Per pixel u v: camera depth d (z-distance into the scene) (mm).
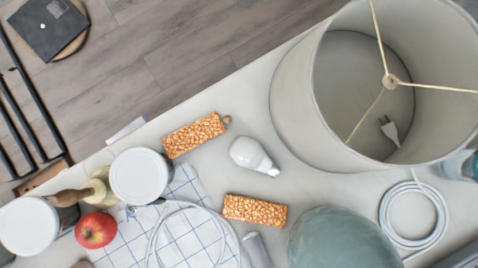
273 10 1307
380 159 545
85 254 544
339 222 408
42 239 453
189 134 535
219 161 547
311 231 419
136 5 1314
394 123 547
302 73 379
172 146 535
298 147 487
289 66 449
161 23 1310
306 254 399
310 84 350
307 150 464
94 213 506
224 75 1299
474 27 353
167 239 542
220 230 536
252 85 552
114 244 543
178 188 545
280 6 1307
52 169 1290
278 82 494
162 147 549
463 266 503
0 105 1284
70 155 1293
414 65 517
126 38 1309
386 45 549
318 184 544
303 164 546
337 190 543
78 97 1302
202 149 548
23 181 1256
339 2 1305
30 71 1308
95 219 493
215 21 1308
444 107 446
